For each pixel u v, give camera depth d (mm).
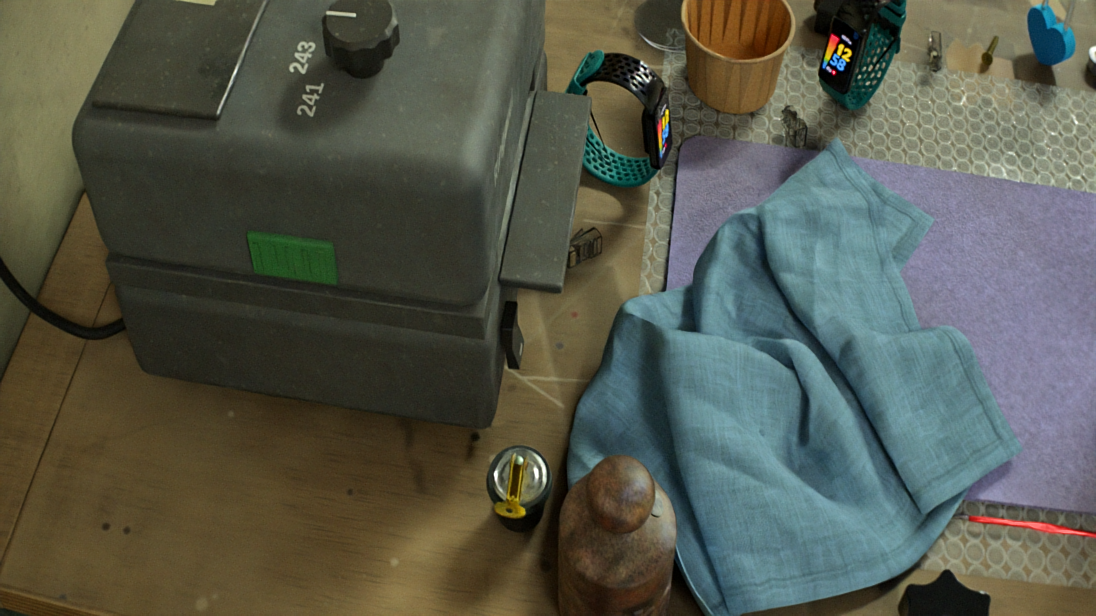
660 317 645
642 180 706
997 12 813
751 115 755
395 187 514
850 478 590
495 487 571
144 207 549
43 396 641
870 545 569
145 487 608
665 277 681
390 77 541
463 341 574
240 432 627
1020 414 616
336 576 579
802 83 771
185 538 591
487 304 567
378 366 593
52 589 574
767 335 643
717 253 644
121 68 544
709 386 584
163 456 619
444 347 576
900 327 645
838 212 669
